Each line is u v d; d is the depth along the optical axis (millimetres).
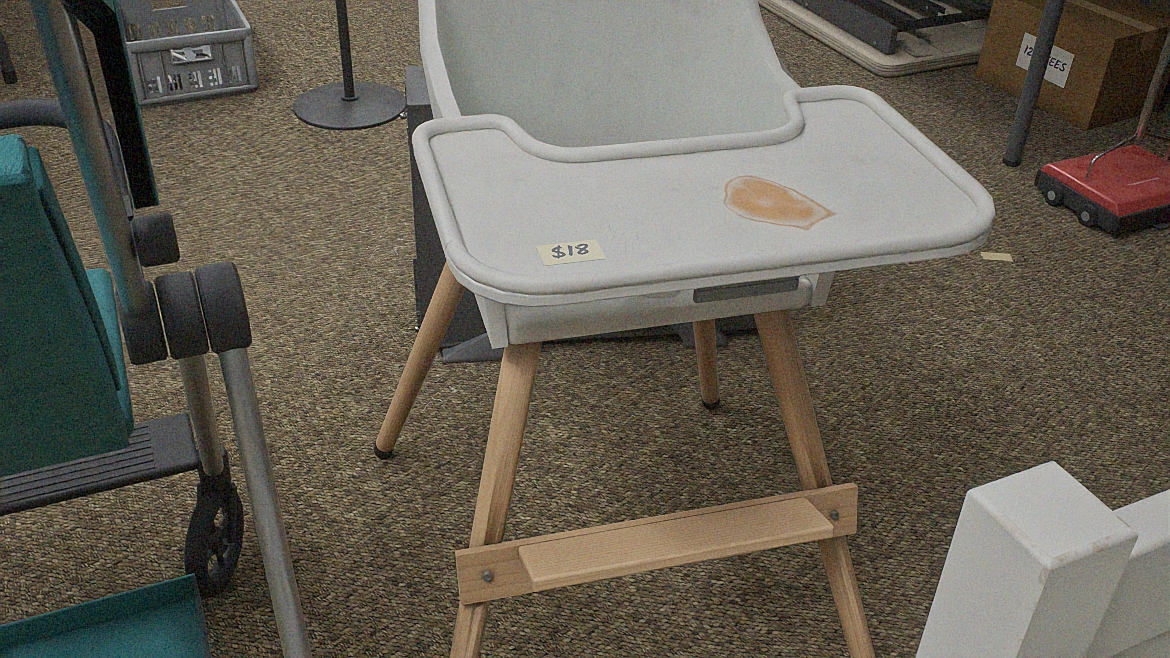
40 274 661
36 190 599
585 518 1640
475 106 1306
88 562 1543
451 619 1480
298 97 2806
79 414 877
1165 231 2393
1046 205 2473
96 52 3027
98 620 1237
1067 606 398
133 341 953
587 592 1525
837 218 937
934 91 2977
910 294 2161
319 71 2965
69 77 663
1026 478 411
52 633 1221
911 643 1470
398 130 2686
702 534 1185
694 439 1792
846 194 973
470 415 1825
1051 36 2441
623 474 1720
